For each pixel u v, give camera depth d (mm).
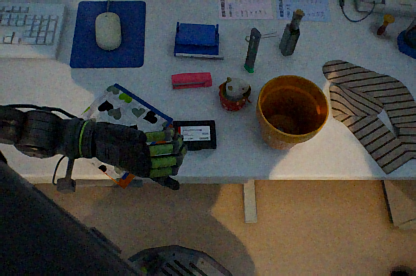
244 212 1428
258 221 1455
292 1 1003
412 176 791
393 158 803
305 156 801
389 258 1411
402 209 1369
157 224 1435
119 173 763
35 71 872
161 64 895
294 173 782
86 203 1461
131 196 1480
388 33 967
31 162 771
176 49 894
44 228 133
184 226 1435
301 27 964
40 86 854
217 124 827
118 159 549
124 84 865
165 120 821
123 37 923
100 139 548
